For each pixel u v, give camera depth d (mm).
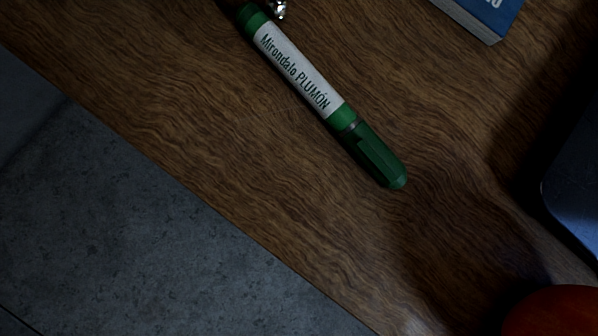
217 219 971
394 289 150
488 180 161
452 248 156
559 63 171
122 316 916
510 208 162
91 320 903
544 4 171
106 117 133
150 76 137
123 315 917
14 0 130
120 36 136
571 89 171
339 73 151
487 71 164
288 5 139
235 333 963
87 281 906
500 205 161
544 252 164
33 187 896
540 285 163
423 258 153
